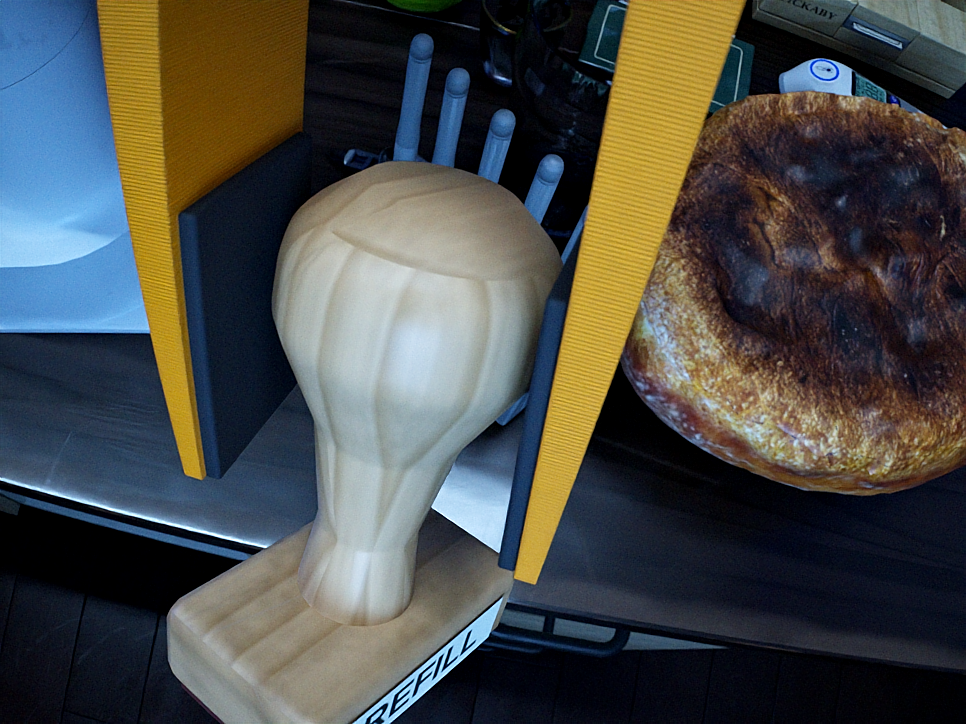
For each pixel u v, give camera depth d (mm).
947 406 333
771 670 1374
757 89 518
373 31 474
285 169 83
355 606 104
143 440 391
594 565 418
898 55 529
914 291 367
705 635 420
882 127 397
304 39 81
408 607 111
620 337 64
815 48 541
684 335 340
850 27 517
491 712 1274
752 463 354
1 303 360
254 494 396
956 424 332
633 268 61
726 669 1360
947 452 337
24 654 1152
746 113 386
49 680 1151
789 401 332
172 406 83
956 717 1417
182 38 61
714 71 50
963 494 471
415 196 78
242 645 98
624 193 57
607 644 547
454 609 114
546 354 68
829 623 434
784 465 342
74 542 1213
